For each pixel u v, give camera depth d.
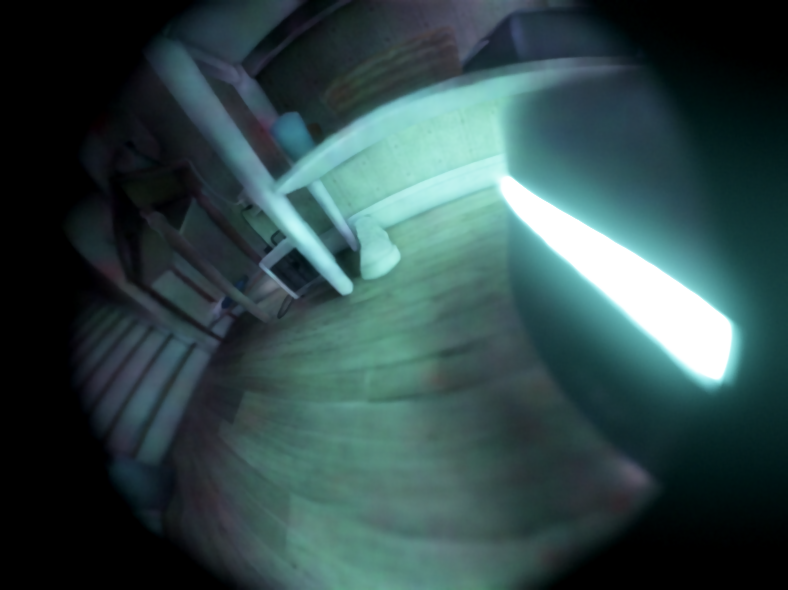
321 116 0.349
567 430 0.081
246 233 0.609
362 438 0.175
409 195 0.551
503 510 0.061
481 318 0.226
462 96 0.193
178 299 0.663
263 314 0.584
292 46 0.179
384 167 0.487
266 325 0.597
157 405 0.334
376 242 0.428
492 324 0.210
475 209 0.448
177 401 0.451
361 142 0.292
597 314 0.050
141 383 0.352
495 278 0.258
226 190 0.455
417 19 0.151
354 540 0.072
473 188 0.519
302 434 0.206
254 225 0.588
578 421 0.079
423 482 0.110
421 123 0.381
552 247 0.074
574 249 0.060
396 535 0.072
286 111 0.318
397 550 0.058
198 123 0.118
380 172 0.499
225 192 0.459
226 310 0.563
